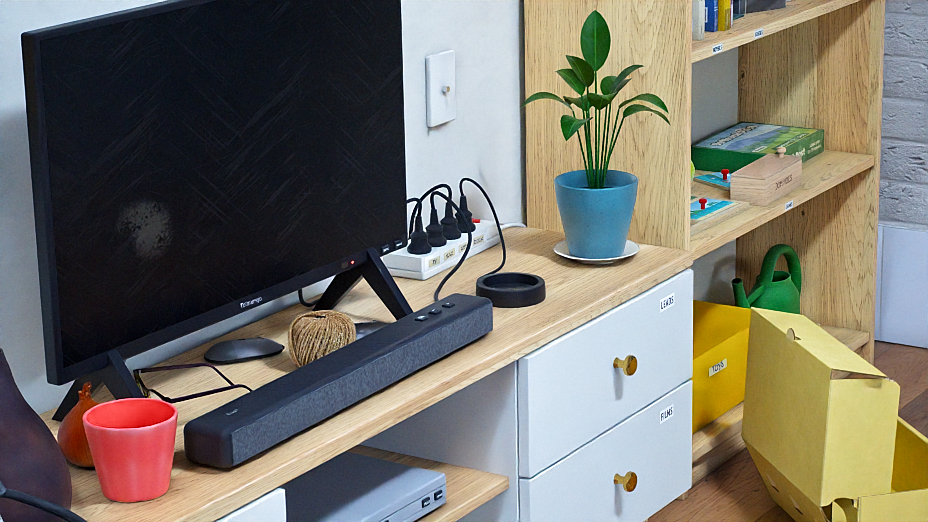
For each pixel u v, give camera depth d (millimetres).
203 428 2660
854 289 4502
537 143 3848
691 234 3862
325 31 3043
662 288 3466
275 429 2723
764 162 4136
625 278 3412
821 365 3478
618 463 3419
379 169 3192
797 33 4433
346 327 3005
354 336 3024
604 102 3412
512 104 3838
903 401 4329
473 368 3028
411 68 3561
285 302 3359
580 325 3269
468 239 3431
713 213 3958
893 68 4528
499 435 3198
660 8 3655
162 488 2592
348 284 3231
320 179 3080
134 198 2770
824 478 3492
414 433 3282
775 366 3660
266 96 2957
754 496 3879
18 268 2861
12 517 2332
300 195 3048
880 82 4370
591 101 3410
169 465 2592
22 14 2806
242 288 2971
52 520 2357
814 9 4067
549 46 3787
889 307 4654
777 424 3659
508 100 3826
